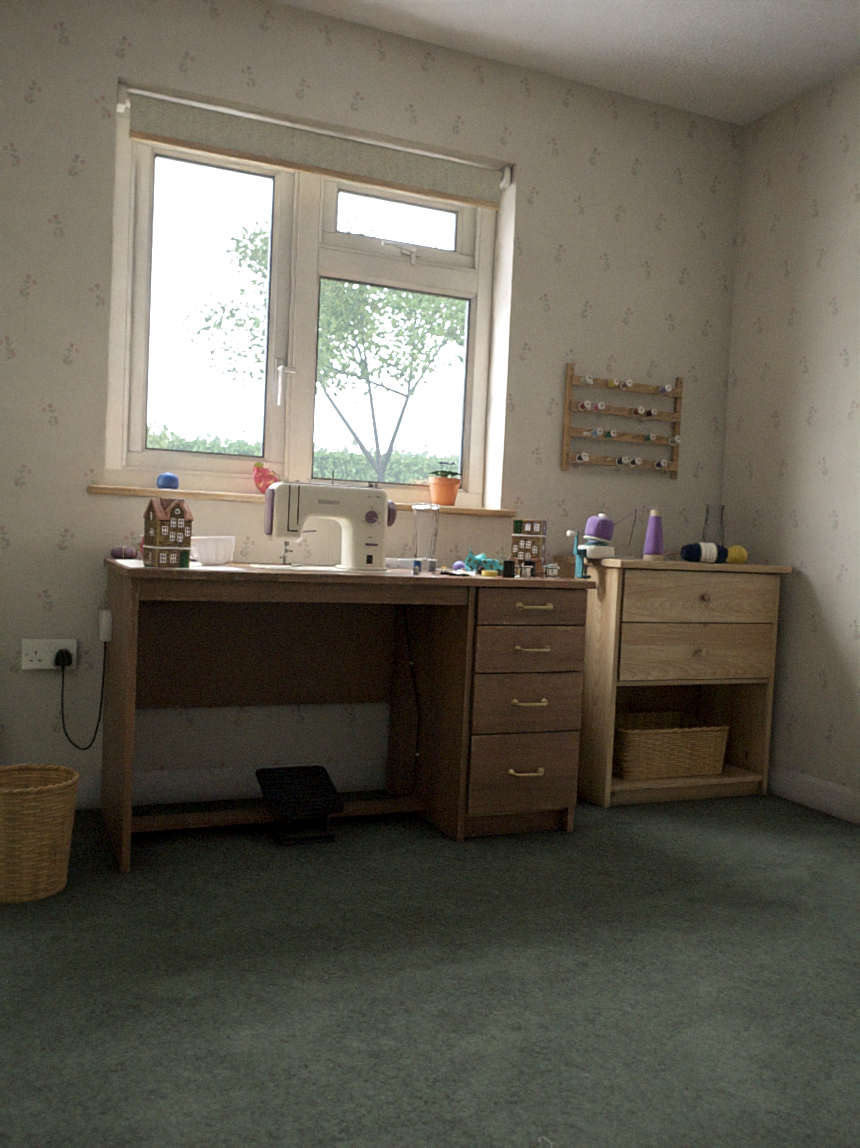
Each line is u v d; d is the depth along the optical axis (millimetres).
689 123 3563
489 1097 1484
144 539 2407
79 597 2833
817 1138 1419
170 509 2370
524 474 3385
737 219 3675
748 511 3587
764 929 2192
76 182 2760
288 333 3185
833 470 3223
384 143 3180
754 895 2404
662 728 3587
